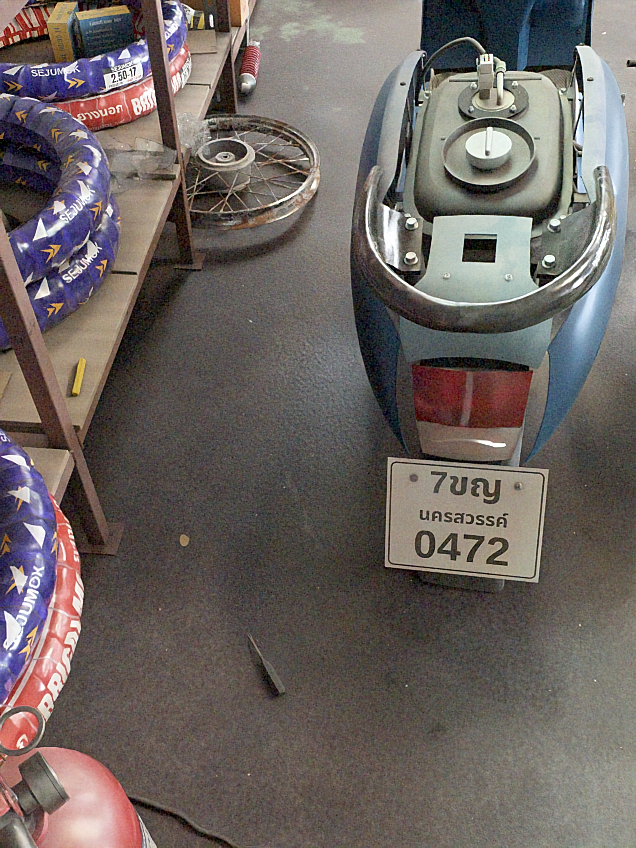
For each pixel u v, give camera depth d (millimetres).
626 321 1627
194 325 1610
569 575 1226
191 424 1430
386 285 862
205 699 1091
